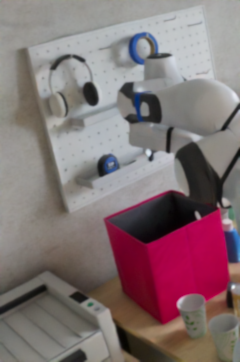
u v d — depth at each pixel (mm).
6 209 1495
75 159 1614
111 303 1598
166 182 1920
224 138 826
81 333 1261
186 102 899
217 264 1516
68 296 1373
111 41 1663
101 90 1656
